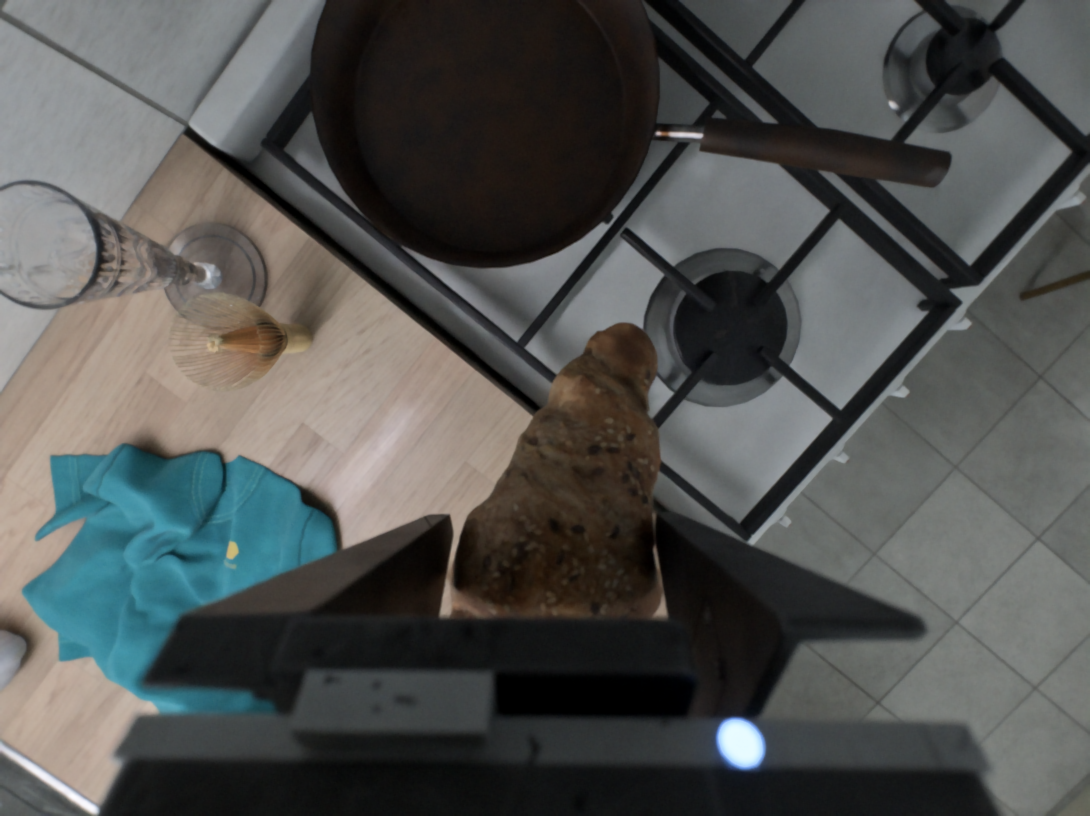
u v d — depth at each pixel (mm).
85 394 446
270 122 443
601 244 430
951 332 1332
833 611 74
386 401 446
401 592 118
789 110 418
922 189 465
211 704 448
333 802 58
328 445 451
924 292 450
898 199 467
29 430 450
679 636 67
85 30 311
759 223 469
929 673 1447
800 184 465
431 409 447
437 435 450
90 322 438
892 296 477
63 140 344
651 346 191
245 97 405
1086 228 1301
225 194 426
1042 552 1404
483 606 153
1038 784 1488
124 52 339
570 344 482
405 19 405
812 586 87
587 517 153
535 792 58
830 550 1403
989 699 1456
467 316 479
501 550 154
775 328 456
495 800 58
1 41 281
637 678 64
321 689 63
